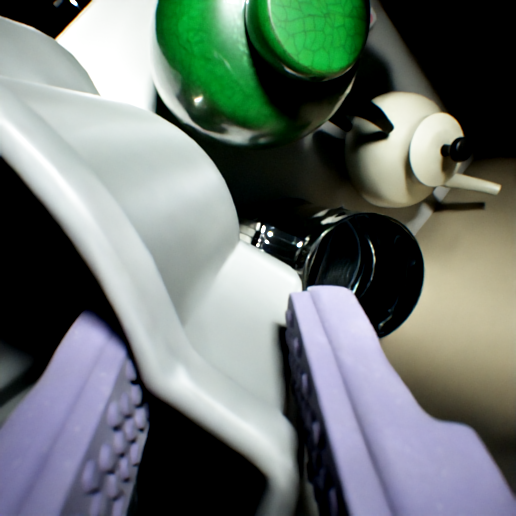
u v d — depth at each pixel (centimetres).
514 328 38.4
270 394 6.4
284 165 45.4
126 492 5.2
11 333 13.3
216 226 9.0
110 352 5.6
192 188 8.5
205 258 8.0
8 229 16.3
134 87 37.6
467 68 45.6
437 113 40.2
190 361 5.4
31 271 15.1
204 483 19.3
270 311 8.7
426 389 40.6
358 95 47.3
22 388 13.1
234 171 43.2
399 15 47.3
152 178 7.1
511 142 53.9
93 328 6.0
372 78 47.6
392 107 41.8
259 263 10.5
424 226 55.2
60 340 14.1
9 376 12.7
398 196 44.2
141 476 20.7
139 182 6.7
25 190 16.2
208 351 6.5
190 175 8.8
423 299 47.7
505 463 32.3
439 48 45.8
